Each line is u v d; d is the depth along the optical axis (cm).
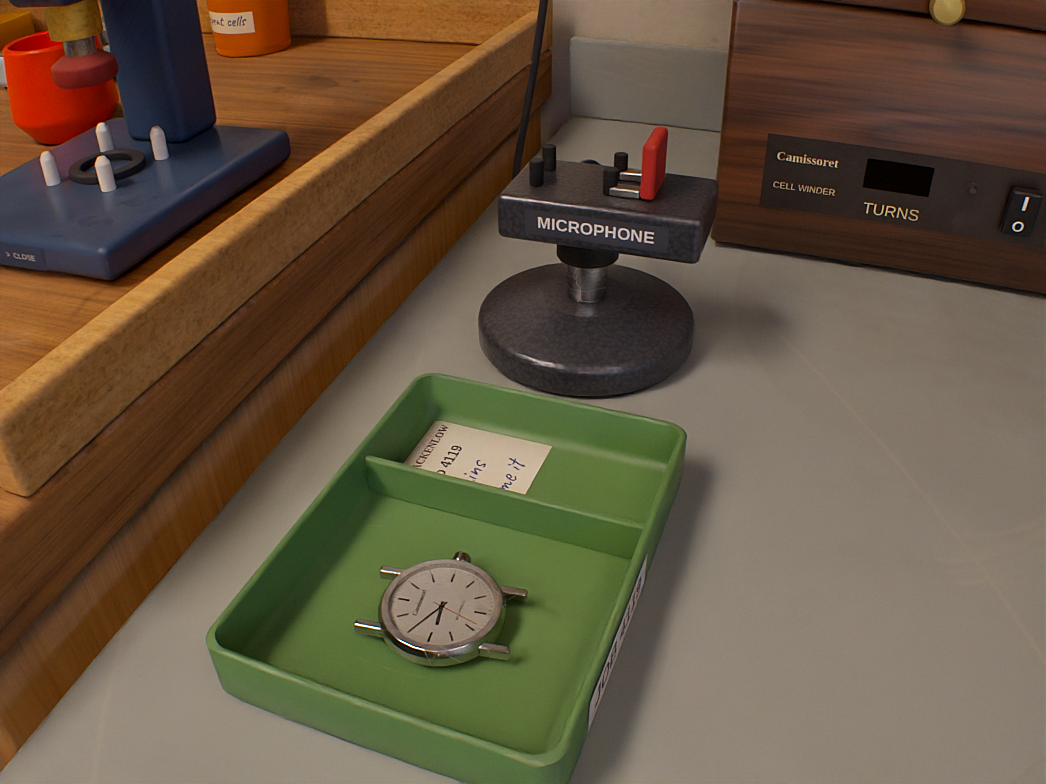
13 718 27.8
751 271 47.8
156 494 33.6
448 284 47.0
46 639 28.9
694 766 24.3
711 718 25.6
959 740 24.5
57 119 50.5
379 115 45.2
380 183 44.7
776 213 47.7
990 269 45.2
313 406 38.4
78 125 51.4
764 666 27.0
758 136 45.7
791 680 26.6
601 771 24.3
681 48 63.3
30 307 35.9
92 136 47.5
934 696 25.8
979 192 43.2
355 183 42.2
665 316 40.3
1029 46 38.6
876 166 44.3
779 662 27.1
